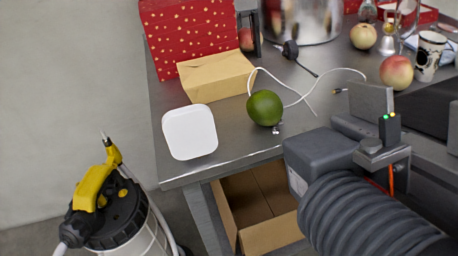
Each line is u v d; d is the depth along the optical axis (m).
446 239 0.182
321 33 0.780
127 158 1.457
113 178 0.876
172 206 1.539
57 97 1.138
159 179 0.459
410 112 0.352
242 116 0.570
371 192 0.279
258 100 0.491
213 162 0.475
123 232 0.763
